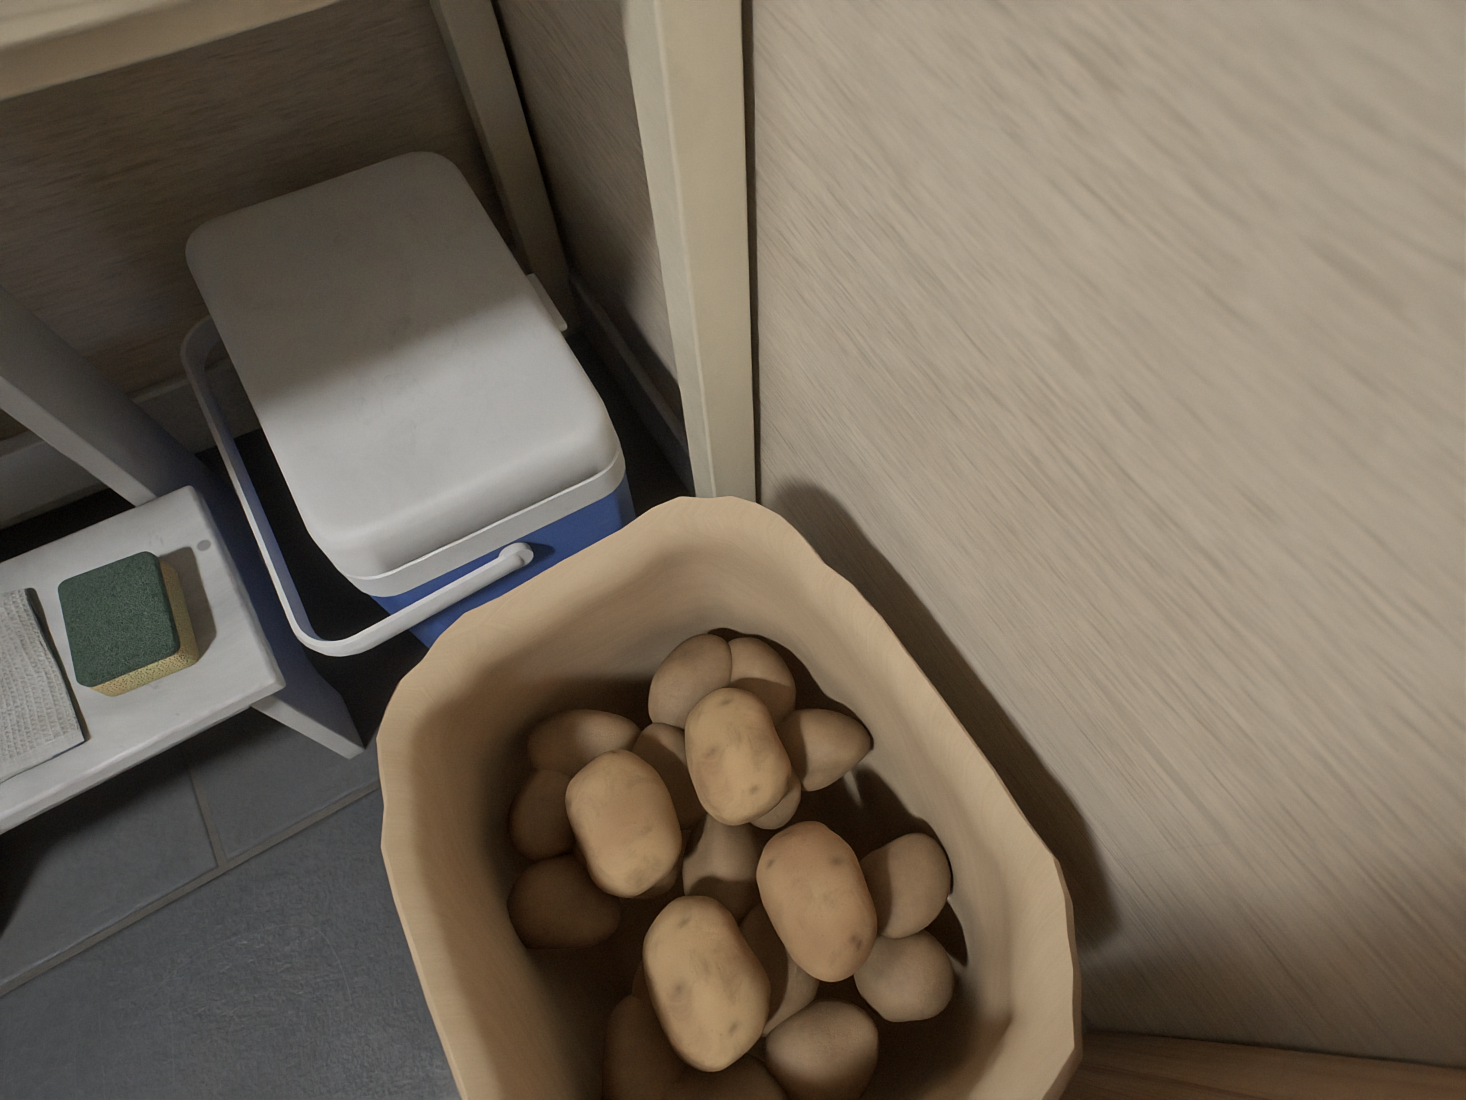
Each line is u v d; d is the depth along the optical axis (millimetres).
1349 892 361
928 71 341
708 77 442
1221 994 501
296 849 897
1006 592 484
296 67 848
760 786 570
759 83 461
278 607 925
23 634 719
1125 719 440
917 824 664
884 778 680
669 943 531
